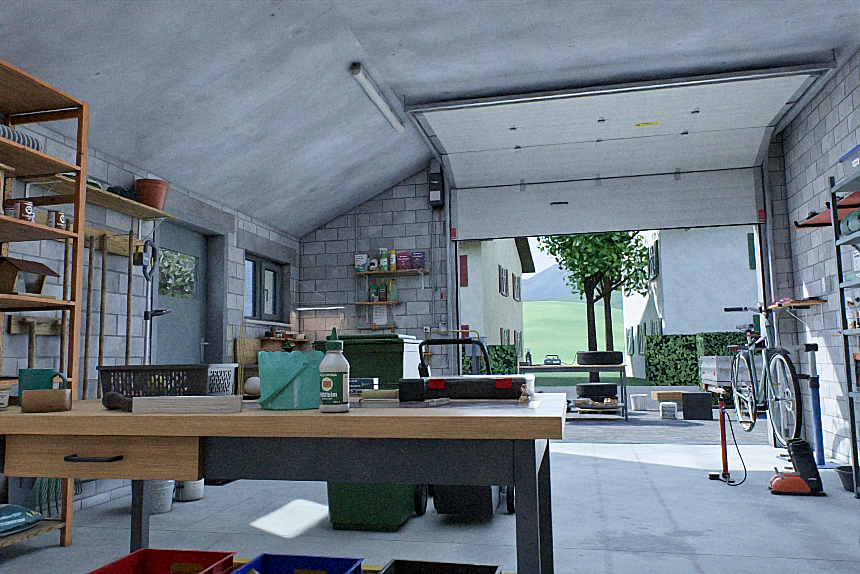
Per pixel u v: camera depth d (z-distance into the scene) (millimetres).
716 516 3531
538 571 1145
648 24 4251
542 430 1130
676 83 4823
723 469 4570
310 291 7259
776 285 6129
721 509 3688
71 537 3201
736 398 5966
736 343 10612
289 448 1274
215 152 4889
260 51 4046
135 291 4537
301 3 3813
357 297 7132
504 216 6801
